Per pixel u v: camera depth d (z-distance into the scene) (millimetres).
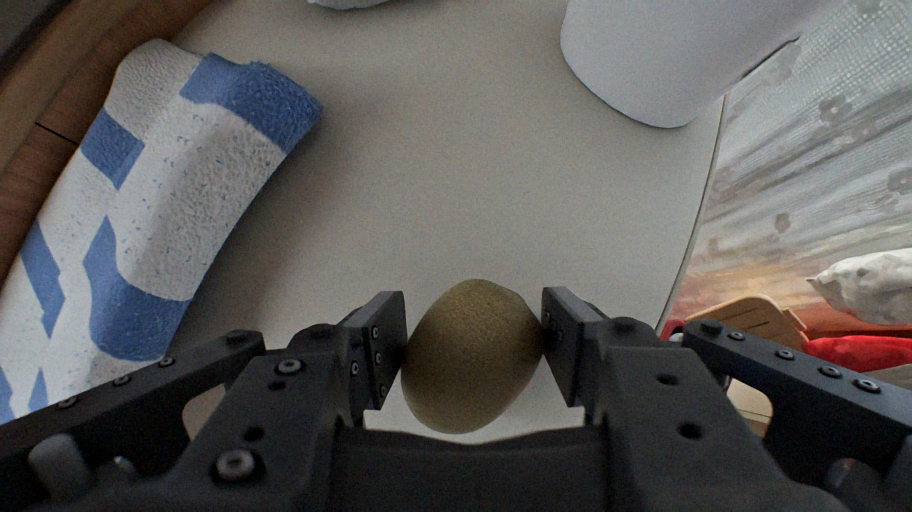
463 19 154
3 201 103
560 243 130
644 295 127
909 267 184
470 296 86
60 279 108
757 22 60
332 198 133
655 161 139
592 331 64
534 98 143
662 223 133
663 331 682
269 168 117
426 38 150
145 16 131
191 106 112
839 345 322
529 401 119
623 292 127
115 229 104
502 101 142
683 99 112
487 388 75
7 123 87
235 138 97
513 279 127
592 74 133
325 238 130
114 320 79
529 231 131
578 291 127
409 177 134
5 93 80
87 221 115
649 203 134
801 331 426
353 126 139
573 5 116
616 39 104
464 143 138
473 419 77
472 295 86
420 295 126
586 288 127
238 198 109
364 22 154
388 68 146
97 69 123
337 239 130
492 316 79
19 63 83
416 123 139
